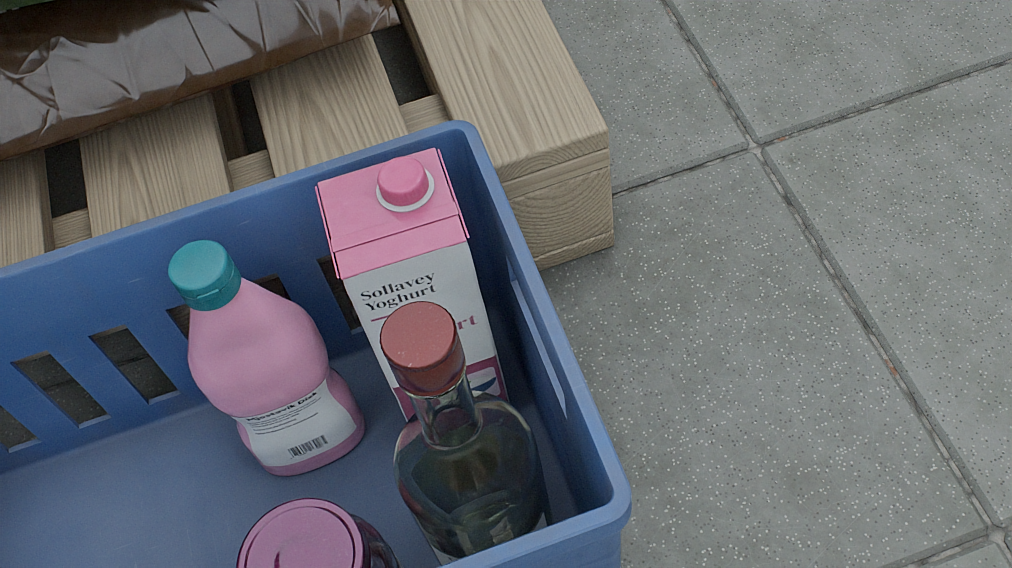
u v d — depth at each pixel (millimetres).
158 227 608
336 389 682
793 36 911
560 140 692
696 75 896
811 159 837
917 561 663
